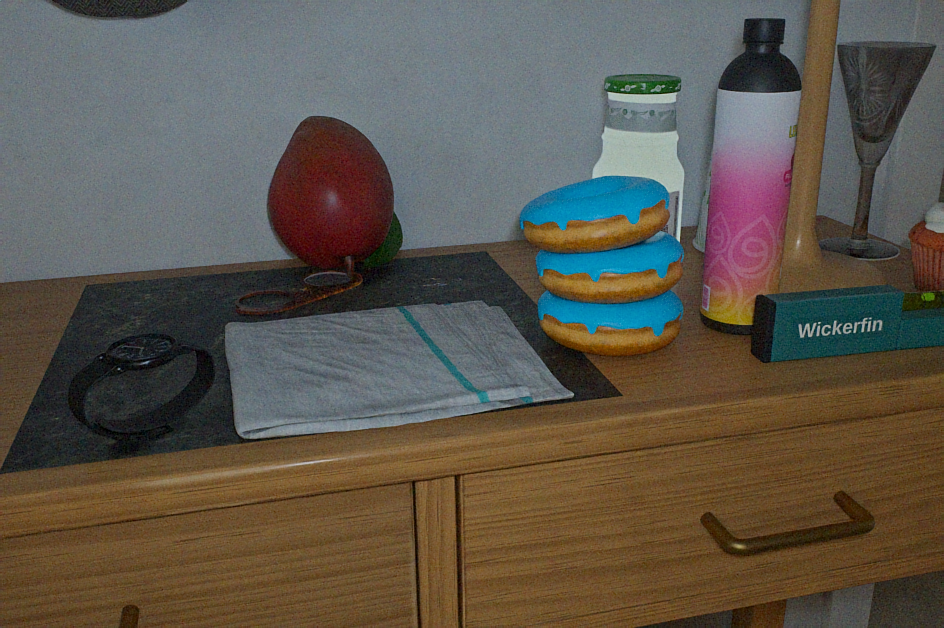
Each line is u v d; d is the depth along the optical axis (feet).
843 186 3.198
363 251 2.468
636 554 1.897
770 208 1.992
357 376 1.873
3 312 2.318
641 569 1.913
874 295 1.946
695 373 1.907
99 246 2.648
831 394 1.826
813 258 2.338
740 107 1.934
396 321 2.170
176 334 2.150
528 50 2.765
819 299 1.923
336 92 2.668
